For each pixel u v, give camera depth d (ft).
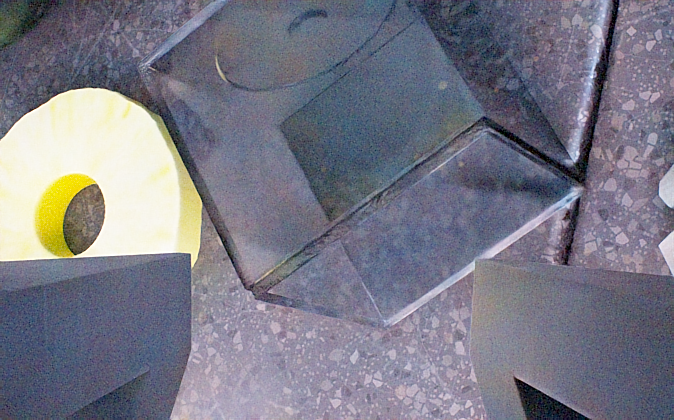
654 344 0.267
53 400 0.287
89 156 1.493
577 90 1.282
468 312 1.295
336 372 1.351
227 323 1.424
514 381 0.380
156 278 0.383
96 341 0.321
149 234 1.434
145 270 0.369
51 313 0.283
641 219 1.229
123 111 1.481
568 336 0.328
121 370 0.347
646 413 0.271
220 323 1.428
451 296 1.306
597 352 0.305
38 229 1.516
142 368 0.370
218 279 1.440
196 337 1.440
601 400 0.301
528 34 1.317
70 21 1.610
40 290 0.275
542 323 0.352
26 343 0.267
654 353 0.267
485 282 0.419
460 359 1.290
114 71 1.562
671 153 1.226
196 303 1.448
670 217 1.216
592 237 1.248
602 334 0.301
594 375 0.306
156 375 0.388
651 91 1.246
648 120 1.242
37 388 0.276
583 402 0.314
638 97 1.251
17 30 1.496
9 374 0.257
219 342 1.425
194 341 1.440
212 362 1.424
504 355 0.393
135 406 0.366
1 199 1.545
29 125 1.546
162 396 0.398
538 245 1.273
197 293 1.449
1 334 0.252
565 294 0.331
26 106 1.620
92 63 1.581
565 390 0.330
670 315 0.259
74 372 0.303
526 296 0.369
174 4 1.537
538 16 1.315
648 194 1.230
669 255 1.170
